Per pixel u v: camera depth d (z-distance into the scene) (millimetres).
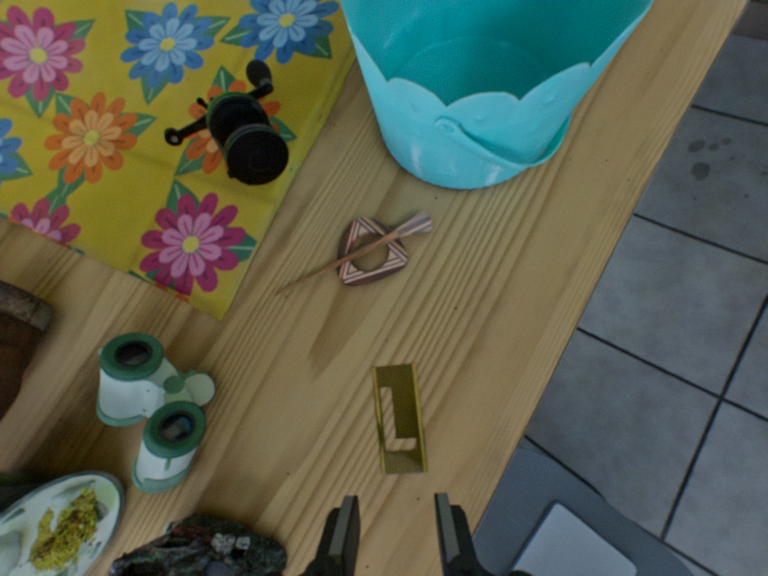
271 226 319
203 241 323
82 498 251
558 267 274
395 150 289
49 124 379
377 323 286
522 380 261
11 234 361
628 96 294
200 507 278
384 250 298
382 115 251
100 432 303
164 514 281
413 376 273
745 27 1037
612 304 957
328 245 307
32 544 234
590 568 593
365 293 293
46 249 352
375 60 285
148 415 273
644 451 878
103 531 275
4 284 271
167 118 359
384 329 285
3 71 390
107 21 398
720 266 938
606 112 294
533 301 272
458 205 297
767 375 875
